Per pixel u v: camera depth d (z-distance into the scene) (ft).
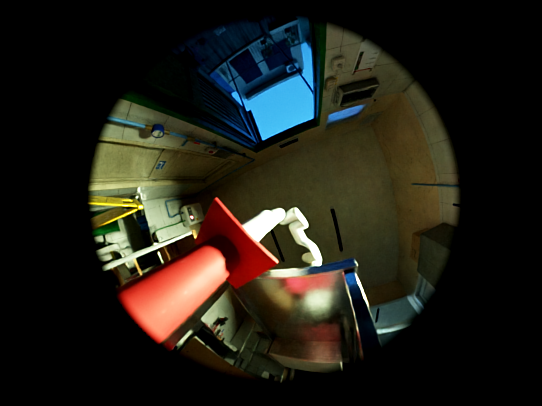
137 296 0.202
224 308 6.700
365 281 6.707
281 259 8.940
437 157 1.935
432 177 2.397
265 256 0.754
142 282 0.263
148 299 0.225
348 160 6.376
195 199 8.568
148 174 3.357
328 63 1.439
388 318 5.817
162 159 3.078
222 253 0.706
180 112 1.731
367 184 6.144
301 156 7.363
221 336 4.983
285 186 8.016
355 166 6.273
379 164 5.658
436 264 1.658
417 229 3.696
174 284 0.354
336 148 6.520
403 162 3.930
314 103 3.192
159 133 1.617
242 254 0.824
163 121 1.608
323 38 0.878
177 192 6.427
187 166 4.591
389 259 5.909
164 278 0.344
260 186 8.638
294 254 8.492
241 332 6.113
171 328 0.231
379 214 6.041
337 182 6.828
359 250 6.756
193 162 4.536
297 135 5.184
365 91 2.092
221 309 6.434
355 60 1.285
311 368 0.993
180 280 0.389
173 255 3.051
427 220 2.969
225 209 0.833
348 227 6.907
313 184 7.371
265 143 5.438
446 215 1.916
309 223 7.800
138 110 1.017
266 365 3.247
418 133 2.419
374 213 6.168
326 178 7.035
